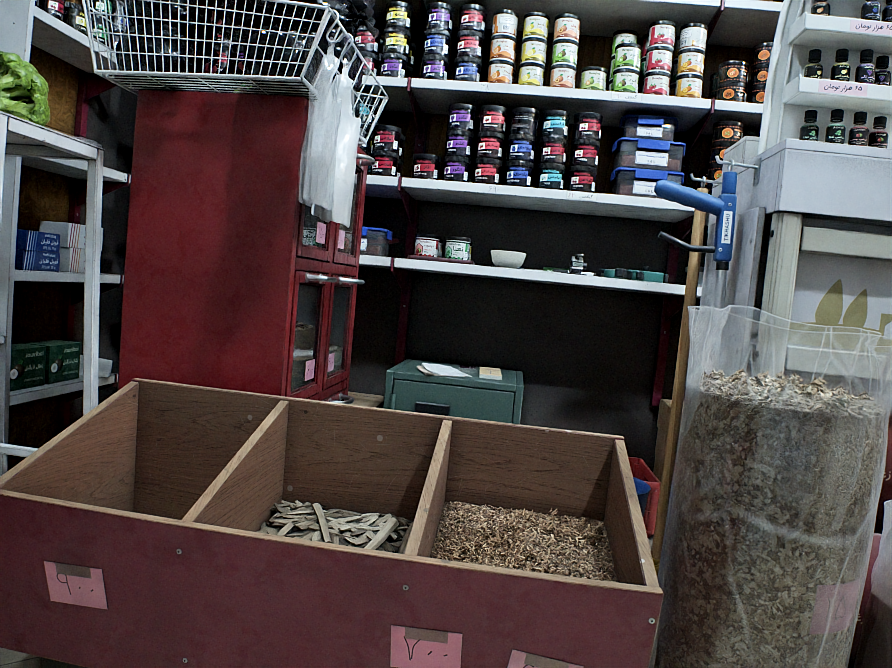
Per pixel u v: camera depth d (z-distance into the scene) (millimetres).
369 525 1024
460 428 1056
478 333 2197
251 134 1173
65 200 1966
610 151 2104
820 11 1088
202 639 789
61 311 2004
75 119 1962
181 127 1188
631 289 1839
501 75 1855
